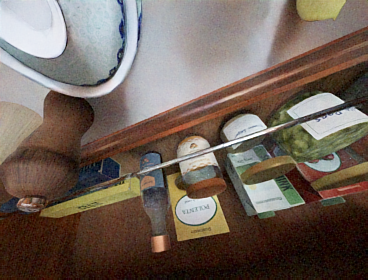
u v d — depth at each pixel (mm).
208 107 156
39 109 167
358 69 180
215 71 162
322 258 233
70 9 59
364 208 276
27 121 156
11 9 55
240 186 296
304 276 180
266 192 259
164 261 354
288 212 315
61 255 426
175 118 164
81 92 102
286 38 145
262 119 236
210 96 159
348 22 141
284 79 140
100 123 200
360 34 128
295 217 306
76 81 89
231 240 326
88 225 495
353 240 260
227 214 356
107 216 485
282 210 321
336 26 143
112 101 174
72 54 72
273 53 156
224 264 309
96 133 216
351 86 192
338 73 180
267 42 145
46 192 102
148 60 141
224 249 323
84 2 59
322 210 296
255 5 119
